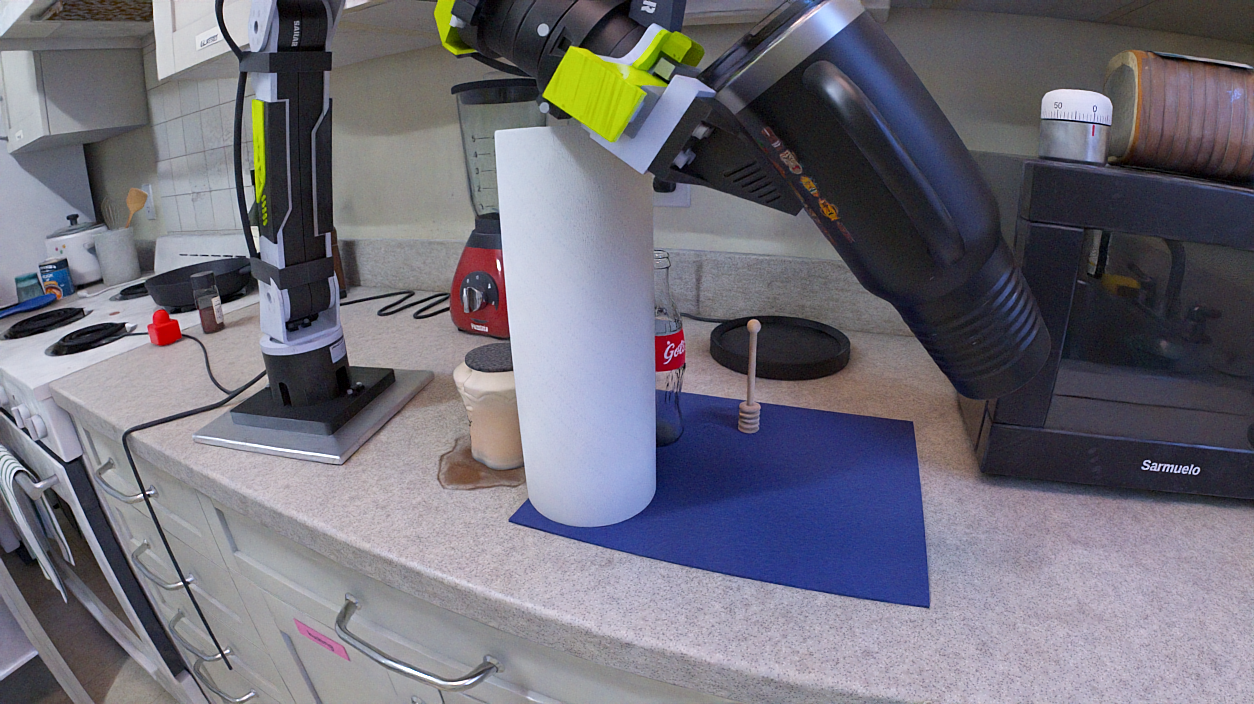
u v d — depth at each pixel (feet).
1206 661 0.766
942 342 0.867
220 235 4.232
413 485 1.558
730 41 2.508
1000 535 1.239
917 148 0.718
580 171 1.093
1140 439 1.218
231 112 3.879
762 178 0.782
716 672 0.999
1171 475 1.201
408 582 1.275
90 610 3.406
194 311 3.398
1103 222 1.115
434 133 3.262
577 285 1.169
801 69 0.701
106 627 3.282
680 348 1.641
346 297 3.530
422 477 1.598
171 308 3.700
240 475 1.566
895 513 1.358
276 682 2.266
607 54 0.826
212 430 1.767
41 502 2.572
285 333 1.744
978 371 0.861
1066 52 1.960
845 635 1.018
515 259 1.201
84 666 3.575
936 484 1.473
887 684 0.894
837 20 0.682
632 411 1.313
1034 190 1.162
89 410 1.985
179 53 2.453
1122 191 1.074
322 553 1.405
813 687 0.928
